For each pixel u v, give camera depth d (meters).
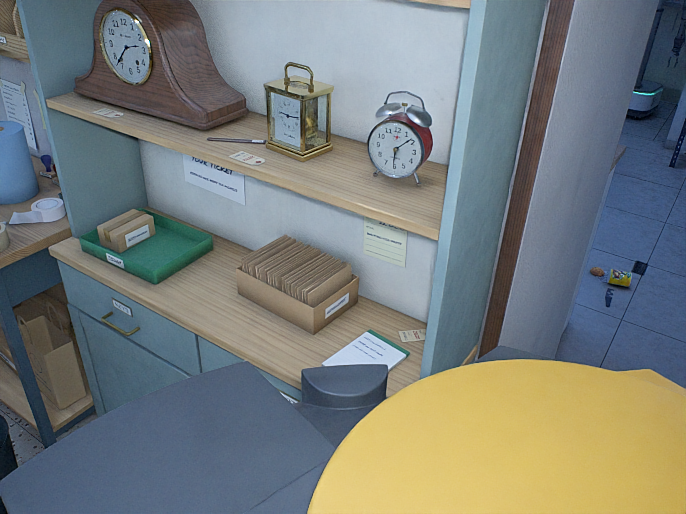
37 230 1.573
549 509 0.507
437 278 0.923
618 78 1.388
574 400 0.617
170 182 1.602
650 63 5.677
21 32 1.524
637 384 0.640
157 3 1.169
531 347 1.620
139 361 1.509
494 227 1.055
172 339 1.352
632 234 3.513
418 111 0.947
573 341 2.659
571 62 0.970
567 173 1.244
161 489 0.595
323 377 0.784
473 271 1.035
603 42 1.124
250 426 0.668
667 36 5.501
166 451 0.635
